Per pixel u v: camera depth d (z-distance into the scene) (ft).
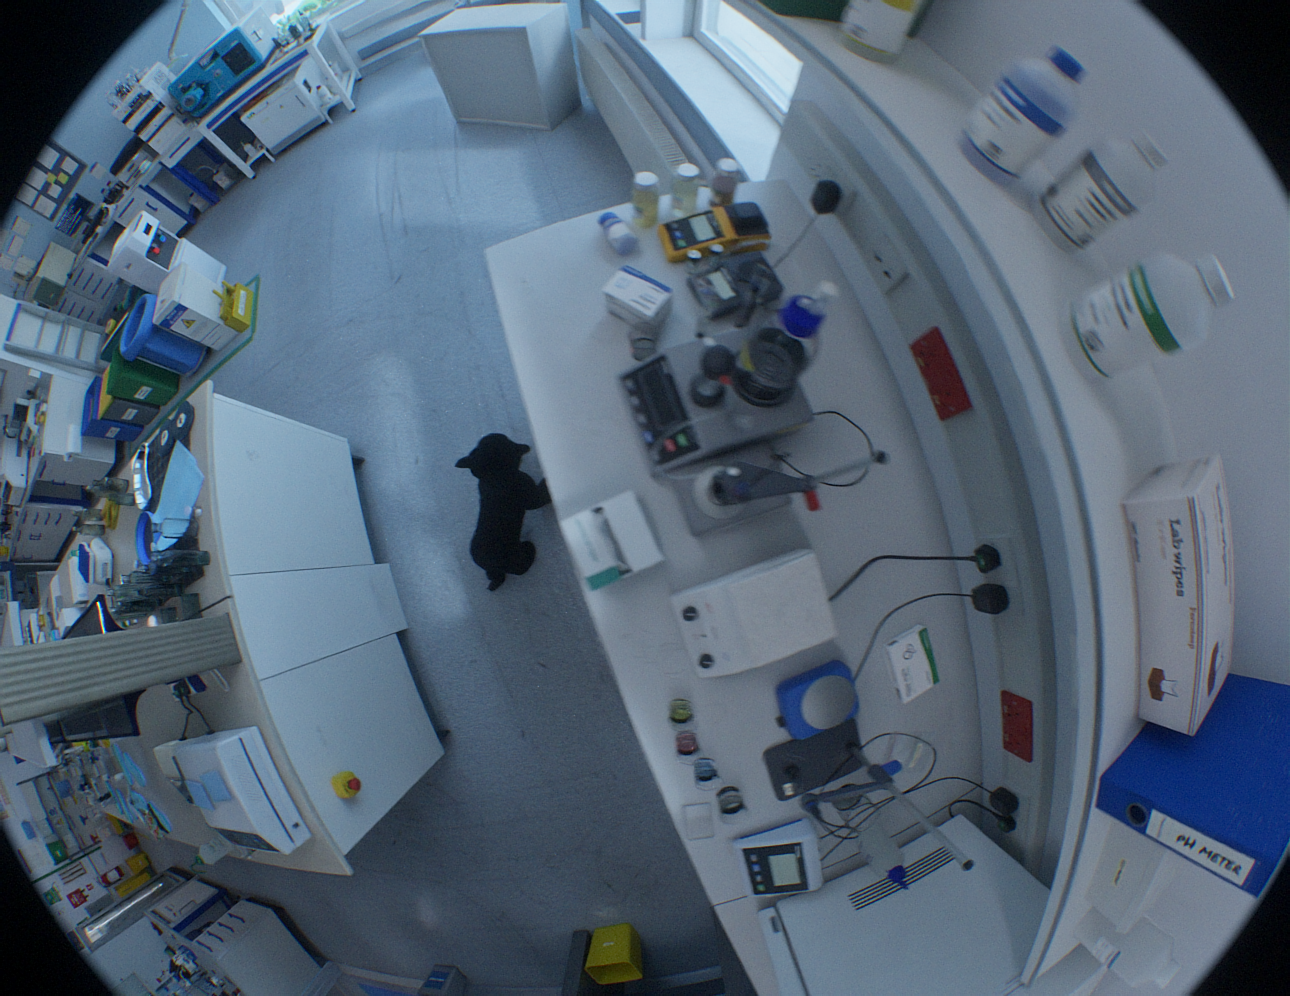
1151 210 0.471
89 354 3.854
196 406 2.571
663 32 2.988
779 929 2.075
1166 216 0.423
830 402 2.582
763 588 2.238
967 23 0.564
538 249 2.615
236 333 5.523
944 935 1.407
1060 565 1.582
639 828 5.346
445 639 5.435
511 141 5.748
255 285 5.645
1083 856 0.707
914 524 2.557
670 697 2.513
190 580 2.498
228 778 1.892
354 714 3.672
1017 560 1.746
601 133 5.754
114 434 4.705
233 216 5.748
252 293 5.621
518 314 2.595
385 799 3.487
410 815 5.318
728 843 2.473
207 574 2.516
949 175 0.784
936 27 0.706
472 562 5.476
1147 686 0.675
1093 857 0.705
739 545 2.547
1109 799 0.654
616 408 2.573
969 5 0.469
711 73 3.056
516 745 5.386
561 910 5.266
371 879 5.238
